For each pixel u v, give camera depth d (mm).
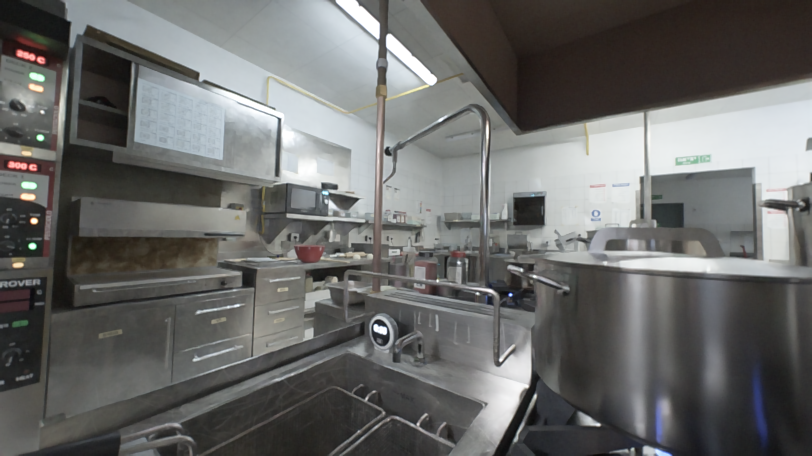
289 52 2558
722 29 1541
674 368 279
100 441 263
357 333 731
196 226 1788
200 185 2383
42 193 968
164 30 2197
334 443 575
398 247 4614
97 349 1417
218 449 408
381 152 881
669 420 279
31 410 948
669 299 283
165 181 2193
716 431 263
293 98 3104
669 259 322
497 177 5196
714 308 267
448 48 1182
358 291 976
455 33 1281
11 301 915
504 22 1811
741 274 254
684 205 6479
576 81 1941
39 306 962
